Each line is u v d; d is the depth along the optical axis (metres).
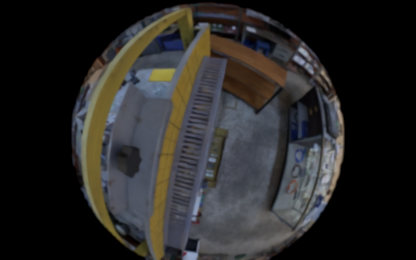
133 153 0.115
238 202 1.535
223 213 1.516
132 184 0.138
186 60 0.171
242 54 0.937
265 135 1.654
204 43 0.227
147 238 0.129
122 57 0.075
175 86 0.164
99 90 0.067
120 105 0.104
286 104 1.714
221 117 1.703
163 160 0.184
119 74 0.087
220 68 0.261
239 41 1.855
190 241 1.323
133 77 0.912
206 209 1.533
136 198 0.135
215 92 0.250
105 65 2.130
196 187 0.225
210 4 0.581
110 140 0.099
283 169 1.538
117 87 0.094
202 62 0.265
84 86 1.194
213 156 1.482
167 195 0.225
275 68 0.912
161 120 0.149
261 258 0.886
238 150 1.637
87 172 0.058
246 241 1.394
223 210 1.524
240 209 1.516
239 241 1.404
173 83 0.165
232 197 1.549
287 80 1.786
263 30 1.125
